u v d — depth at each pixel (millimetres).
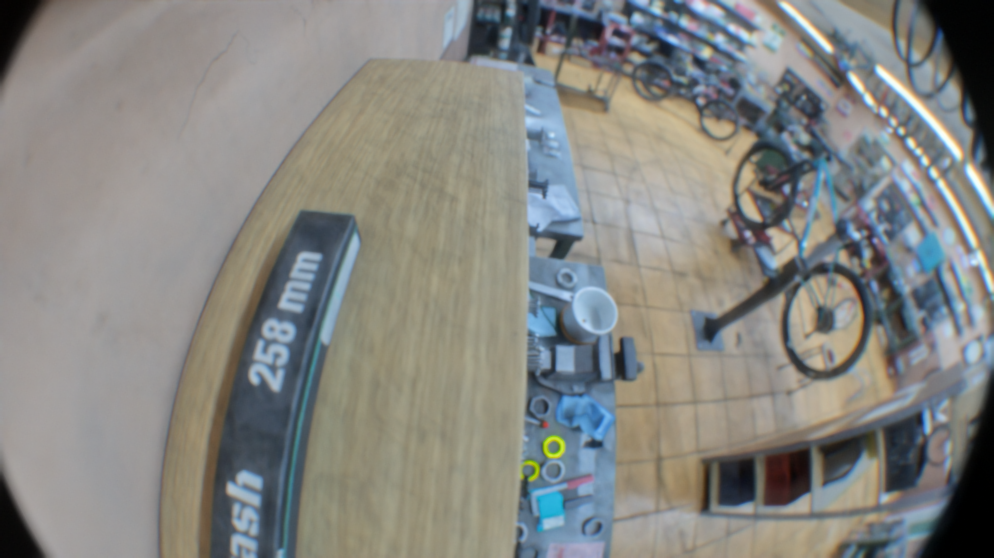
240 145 193
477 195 263
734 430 1537
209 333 169
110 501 54
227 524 91
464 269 224
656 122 3497
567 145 1327
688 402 1632
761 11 2561
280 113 236
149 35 66
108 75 52
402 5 454
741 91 3754
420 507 142
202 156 153
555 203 1076
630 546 1156
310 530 122
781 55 3067
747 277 2283
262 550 89
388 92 343
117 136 75
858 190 5887
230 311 181
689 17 3287
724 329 1950
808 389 1732
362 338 189
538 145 1291
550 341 813
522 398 183
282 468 117
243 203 216
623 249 2191
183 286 155
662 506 1282
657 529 1205
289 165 260
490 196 264
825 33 1731
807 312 2215
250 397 131
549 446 672
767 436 1508
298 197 241
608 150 2857
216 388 152
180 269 150
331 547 119
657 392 1655
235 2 118
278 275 170
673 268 2175
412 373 182
